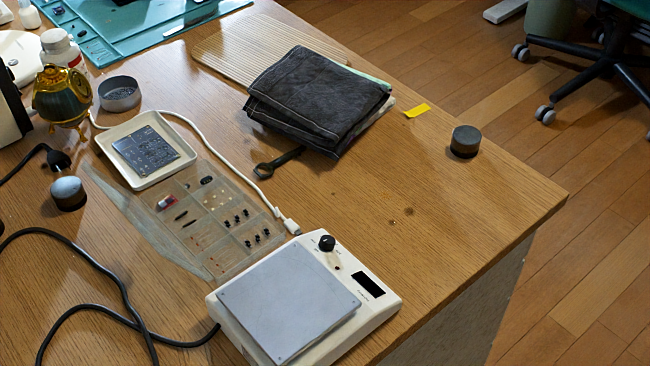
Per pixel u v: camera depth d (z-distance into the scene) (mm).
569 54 2226
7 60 943
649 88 2087
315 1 2495
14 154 828
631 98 2050
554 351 1421
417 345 749
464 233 726
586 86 2097
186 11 1059
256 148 830
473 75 2144
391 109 882
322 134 785
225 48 984
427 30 2341
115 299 669
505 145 1899
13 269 697
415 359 778
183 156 818
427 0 2491
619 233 1657
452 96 2066
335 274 645
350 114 798
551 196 764
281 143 836
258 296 611
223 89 919
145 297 670
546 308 1500
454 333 833
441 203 759
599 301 1511
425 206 756
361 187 779
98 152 829
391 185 780
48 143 843
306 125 799
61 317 647
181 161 812
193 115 879
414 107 885
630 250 1617
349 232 729
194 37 1015
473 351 974
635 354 1411
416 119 867
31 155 822
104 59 971
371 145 831
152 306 662
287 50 978
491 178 787
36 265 701
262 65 951
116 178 795
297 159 815
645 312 1487
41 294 674
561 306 1503
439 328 771
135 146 828
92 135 853
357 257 704
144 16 1057
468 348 939
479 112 2008
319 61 870
